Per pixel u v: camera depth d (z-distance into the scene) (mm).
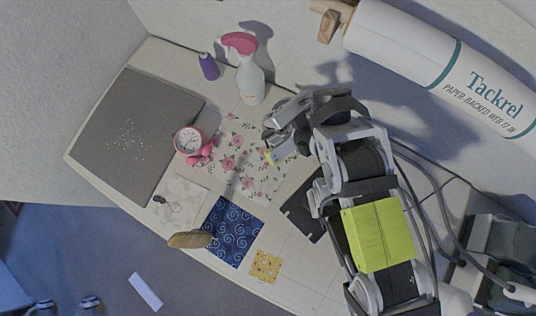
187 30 581
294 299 477
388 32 213
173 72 639
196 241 440
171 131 574
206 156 568
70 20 431
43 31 380
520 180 406
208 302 1235
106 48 579
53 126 524
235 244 511
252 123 591
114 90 614
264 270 495
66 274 1252
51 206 1383
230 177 553
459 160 496
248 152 570
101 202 858
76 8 428
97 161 554
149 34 707
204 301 1236
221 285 1264
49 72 446
